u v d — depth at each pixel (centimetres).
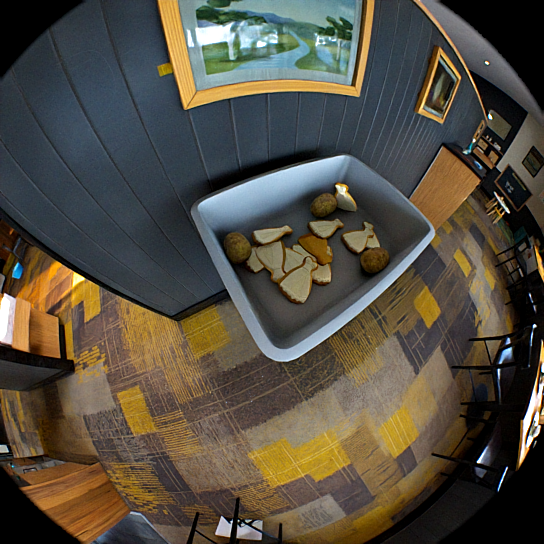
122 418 77.7
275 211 50.2
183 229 54.1
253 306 32.2
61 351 90.9
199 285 89.0
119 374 93.6
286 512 45.1
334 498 47.8
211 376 96.0
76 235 31.3
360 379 89.3
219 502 50.6
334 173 48.9
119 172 28.3
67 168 18.7
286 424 80.9
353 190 50.1
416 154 75.7
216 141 35.2
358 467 59.2
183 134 29.7
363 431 72.5
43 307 117.7
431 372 81.5
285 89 26.7
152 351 102.7
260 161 46.3
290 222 49.5
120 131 21.2
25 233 17.8
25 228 17.6
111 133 20.3
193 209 35.3
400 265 27.3
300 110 35.3
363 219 49.6
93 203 29.1
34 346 60.6
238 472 65.1
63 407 69.5
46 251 25.9
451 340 88.5
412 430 64.1
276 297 40.2
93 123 16.1
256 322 24.7
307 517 40.3
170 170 35.6
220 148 37.3
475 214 156.5
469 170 62.2
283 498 52.8
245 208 44.0
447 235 135.4
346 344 100.4
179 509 42.2
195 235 59.3
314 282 40.7
